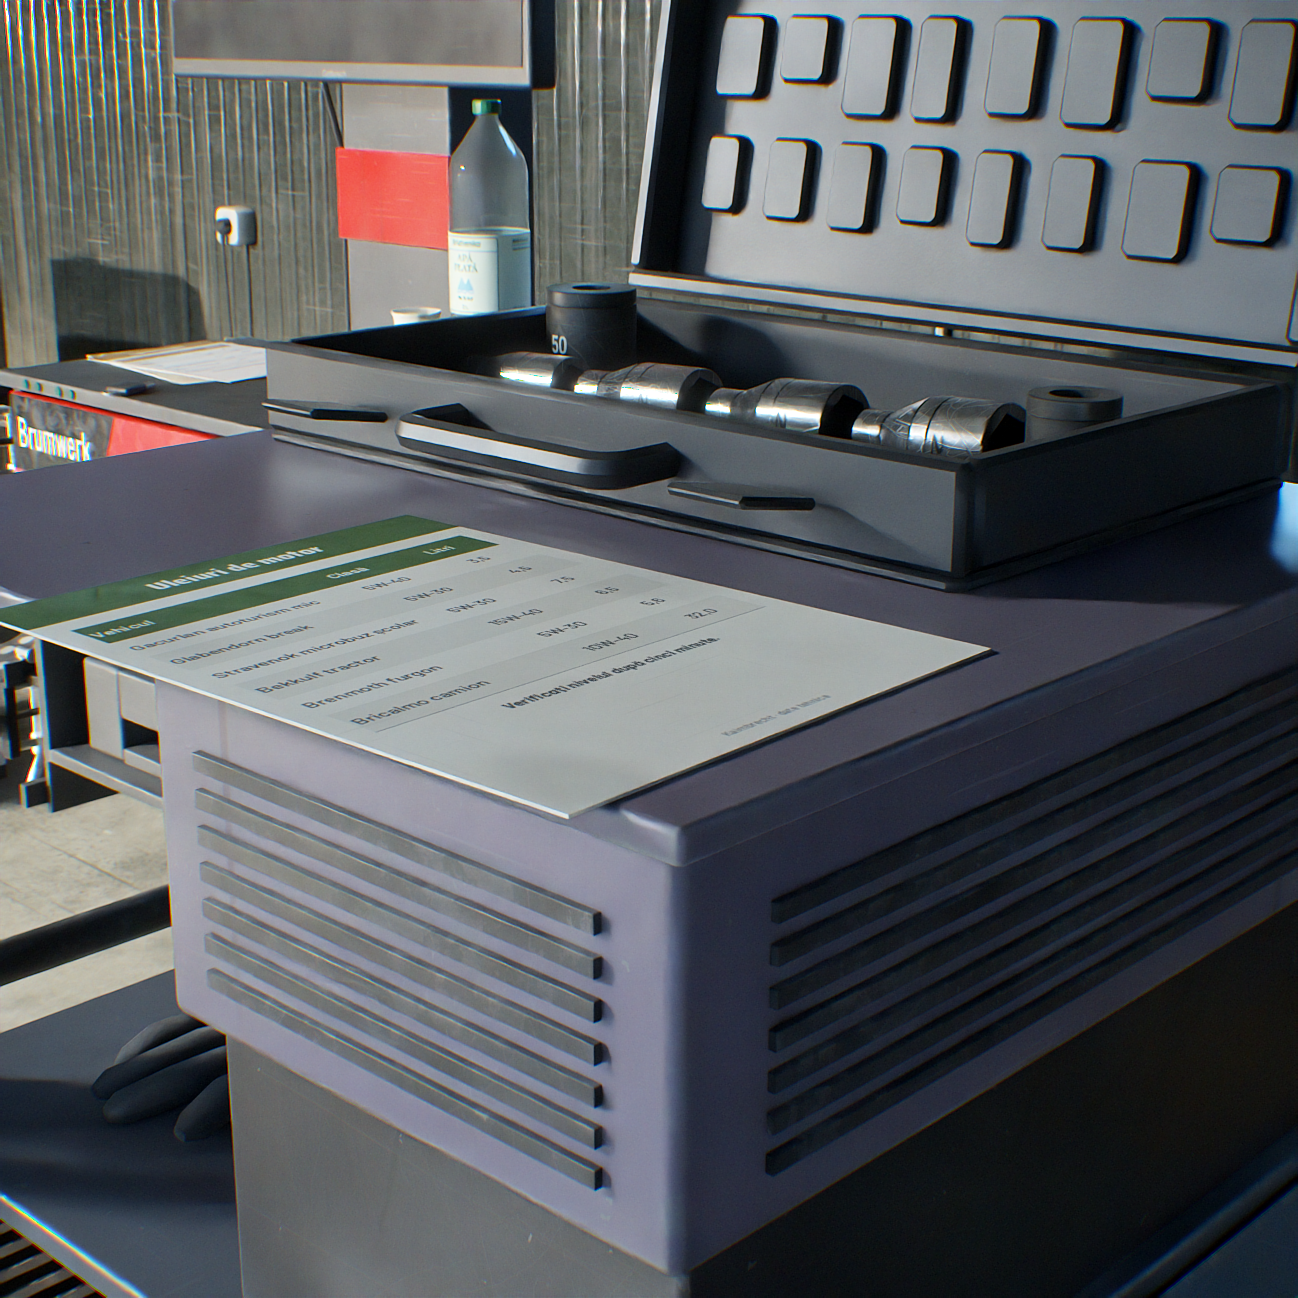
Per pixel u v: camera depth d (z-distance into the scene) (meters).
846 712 0.665
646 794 0.596
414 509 0.931
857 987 0.661
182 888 0.775
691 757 0.622
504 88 2.488
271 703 0.669
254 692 0.680
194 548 0.864
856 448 0.817
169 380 2.730
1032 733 0.710
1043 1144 0.795
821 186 1.180
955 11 1.115
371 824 0.679
